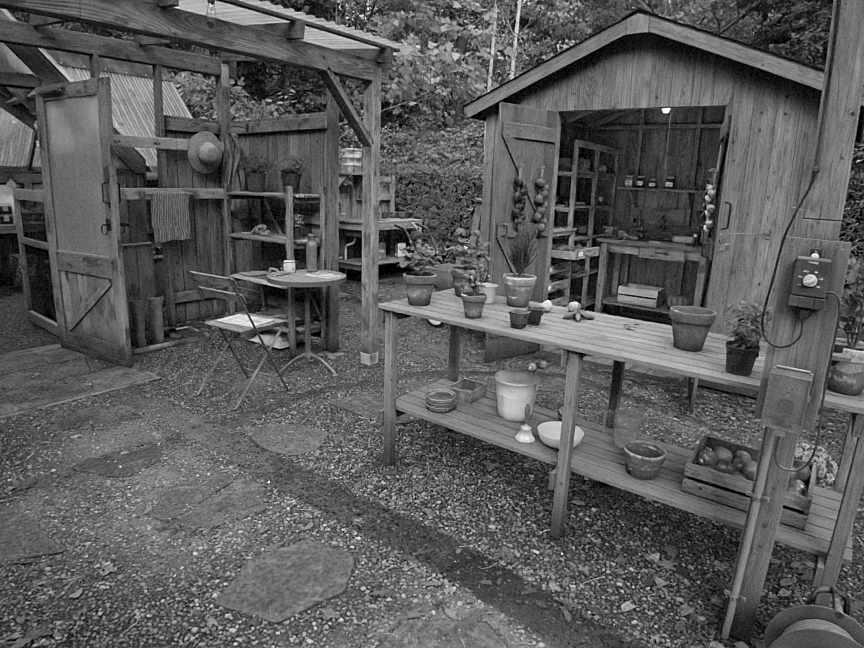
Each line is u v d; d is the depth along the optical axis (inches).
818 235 53.87
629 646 64.13
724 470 72.91
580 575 76.81
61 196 154.14
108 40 156.23
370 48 145.10
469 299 89.40
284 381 139.30
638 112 224.81
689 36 135.82
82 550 76.84
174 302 187.75
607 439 92.93
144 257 184.66
